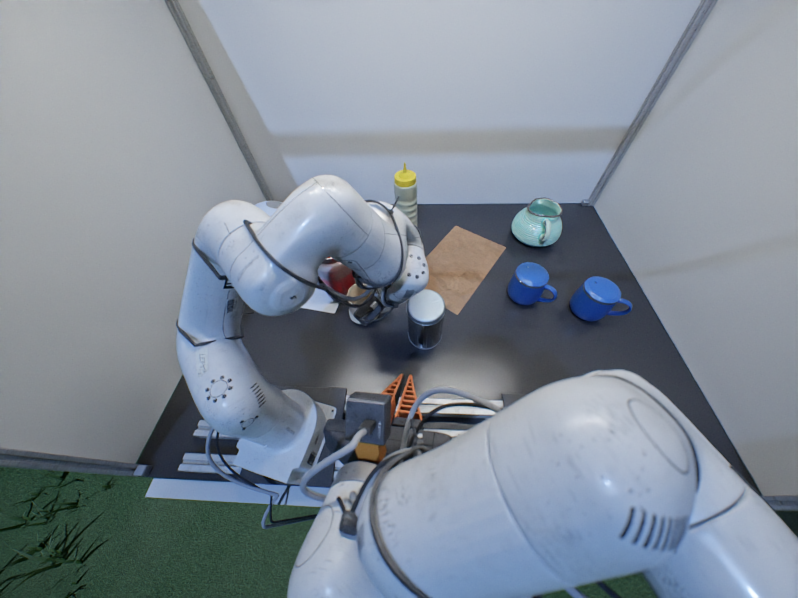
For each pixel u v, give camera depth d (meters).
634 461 0.113
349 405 0.281
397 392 0.425
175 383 0.672
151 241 0.608
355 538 0.222
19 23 0.406
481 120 0.822
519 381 0.650
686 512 0.113
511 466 0.136
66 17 0.459
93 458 0.504
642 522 0.106
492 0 0.624
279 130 0.870
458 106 0.795
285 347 0.725
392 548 0.165
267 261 0.264
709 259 0.607
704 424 0.582
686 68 0.664
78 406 0.481
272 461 0.477
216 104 0.797
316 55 0.716
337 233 0.281
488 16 0.645
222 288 0.374
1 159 0.390
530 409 0.147
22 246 0.411
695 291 0.637
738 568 0.137
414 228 0.475
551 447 0.126
